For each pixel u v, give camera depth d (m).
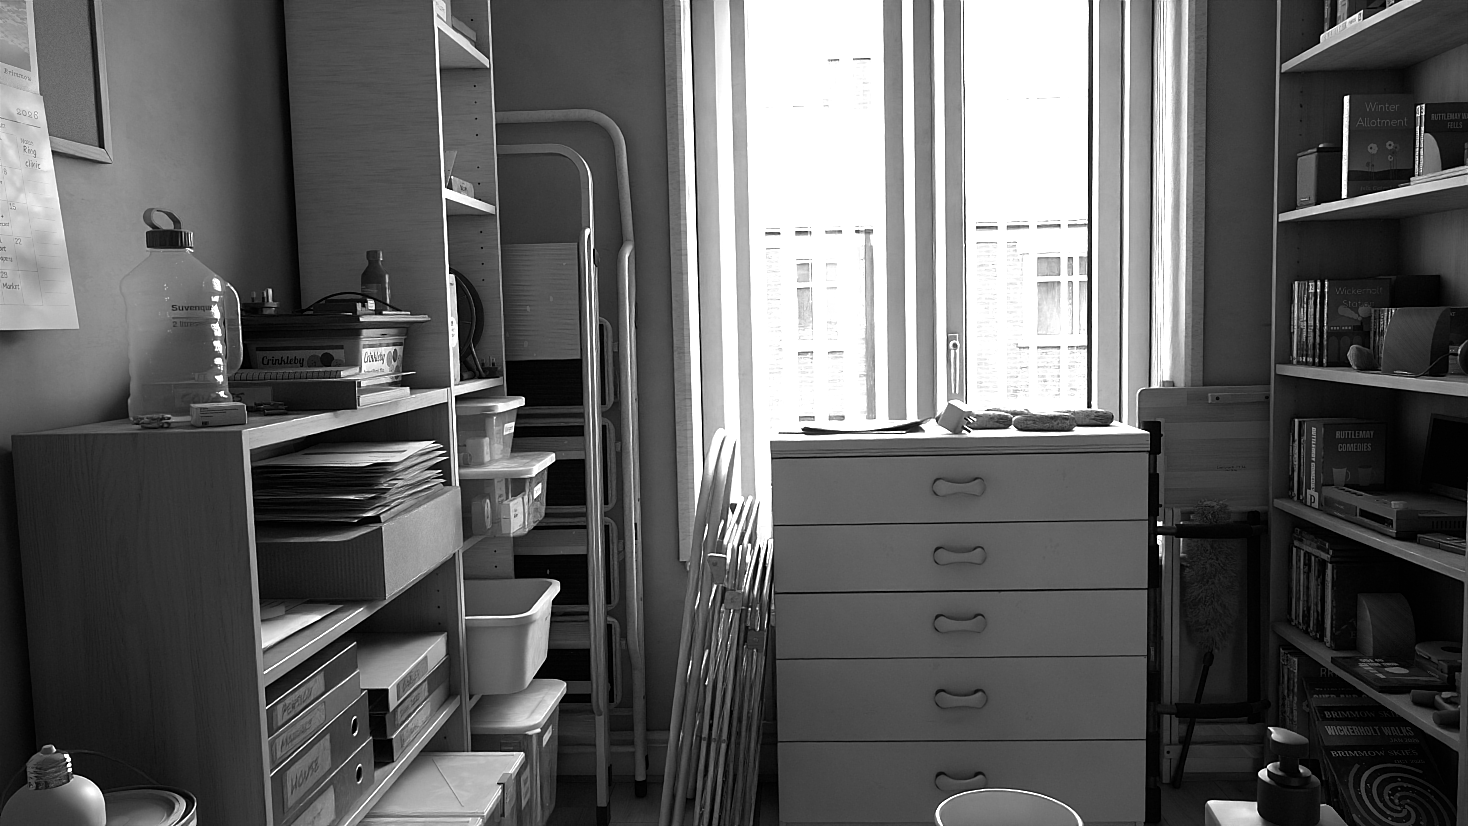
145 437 1.322
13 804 0.737
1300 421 2.565
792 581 2.351
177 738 1.354
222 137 1.876
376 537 1.715
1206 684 2.806
